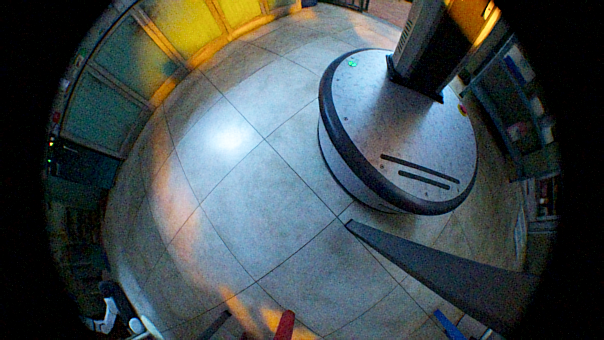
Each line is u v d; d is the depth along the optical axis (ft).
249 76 2.103
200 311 1.479
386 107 0.859
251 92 2.016
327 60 2.012
